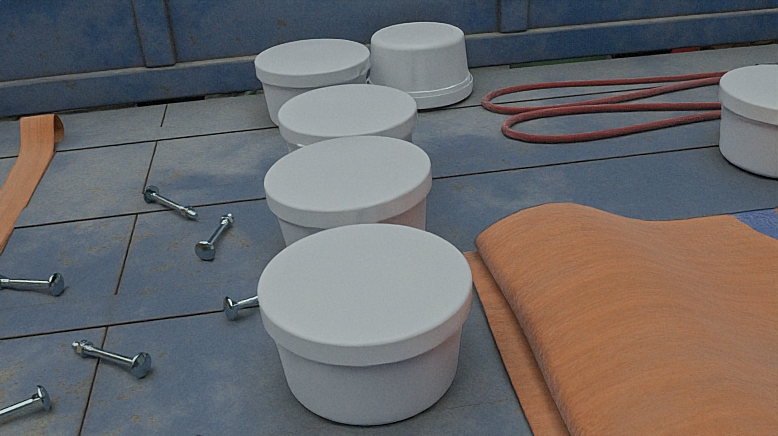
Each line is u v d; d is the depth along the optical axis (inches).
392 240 17.81
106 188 27.39
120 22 33.29
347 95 26.36
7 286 22.04
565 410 15.51
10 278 22.42
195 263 22.65
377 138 22.95
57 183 27.98
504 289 19.48
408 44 31.23
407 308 15.48
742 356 15.79
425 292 15.93
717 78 33.30
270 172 21.62
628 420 14.27
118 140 31.06
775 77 25.97
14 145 31.22
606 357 15.78
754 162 25.32
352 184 20.27
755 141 24.94
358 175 20.69
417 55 31.15
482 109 32.16
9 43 32.94
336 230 18.46
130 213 25.48
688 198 24.58
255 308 20.51
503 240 20.78
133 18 33.30
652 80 33.65
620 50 37.24
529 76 35.47
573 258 18.73
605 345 16.05
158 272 22.31
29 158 29.66
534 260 19.34
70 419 17.09
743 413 13.69
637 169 26.57
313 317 15.40
